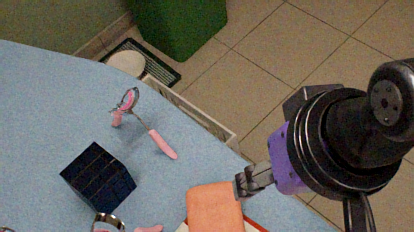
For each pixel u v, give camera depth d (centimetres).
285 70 185.2
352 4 197.8
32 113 76.3
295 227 60.8
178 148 69.2
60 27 184.7
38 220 66.4
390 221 149.5
